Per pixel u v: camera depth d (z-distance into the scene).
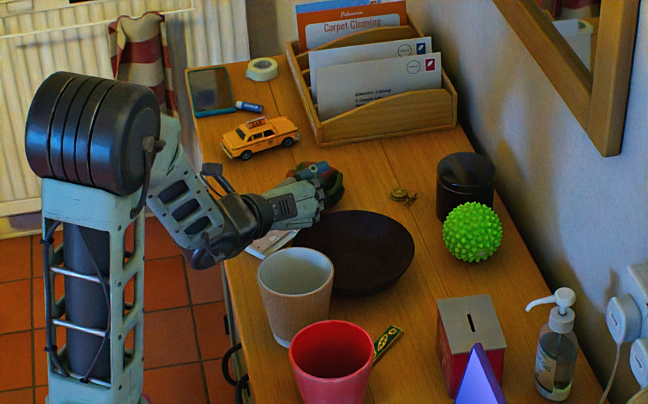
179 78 2.751
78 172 1.093
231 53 2.740
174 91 2.776
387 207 1.806
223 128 2.002
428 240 1.737
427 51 2.014
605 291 1.478
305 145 1.951
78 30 2.623
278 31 2.884
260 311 1.623
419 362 1.531
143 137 1.114
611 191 1.410
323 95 1.952
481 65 1.879
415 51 2.010
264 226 1.560
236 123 2.013
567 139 1.537
